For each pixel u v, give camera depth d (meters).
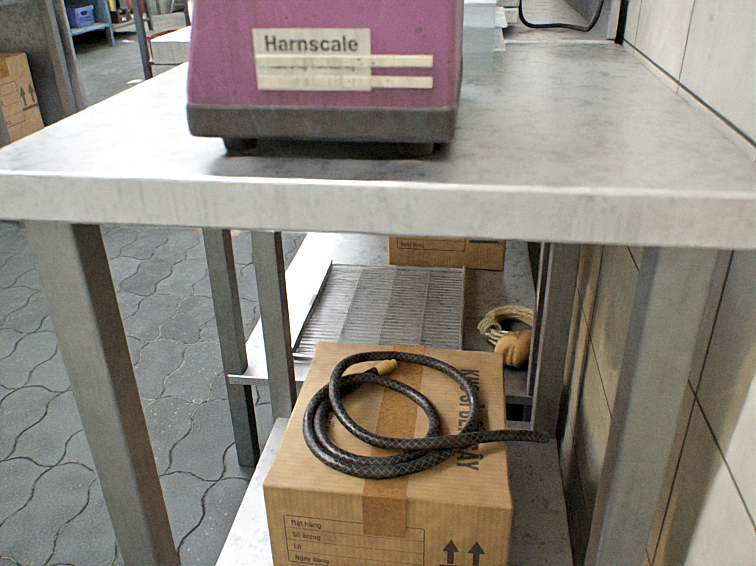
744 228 0.366
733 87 0.474
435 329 1.281
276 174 0.399
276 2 0.382
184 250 2.181
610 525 0.511
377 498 0.723
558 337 0.946
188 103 0.419
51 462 1.318
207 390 1.515
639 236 0.376
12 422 1.428
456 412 0.846
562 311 0.926
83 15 5.791
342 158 0.424
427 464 0.751
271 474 0.756
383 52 0.387
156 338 1.712
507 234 0.387
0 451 1.349
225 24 0.392
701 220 0.367
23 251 2.197
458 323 1.336
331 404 0.824
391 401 0.868
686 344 0.429
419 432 0.814
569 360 1.131
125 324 1.776
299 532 0.769
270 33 0.390
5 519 1.191
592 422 0.913
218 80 0.408
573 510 1.025
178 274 2.029
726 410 0.459
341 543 0.766
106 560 1.110
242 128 0.419
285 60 0.396
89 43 6.307
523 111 0.522
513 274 1.519
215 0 0.386
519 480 0.956
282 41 0.391
